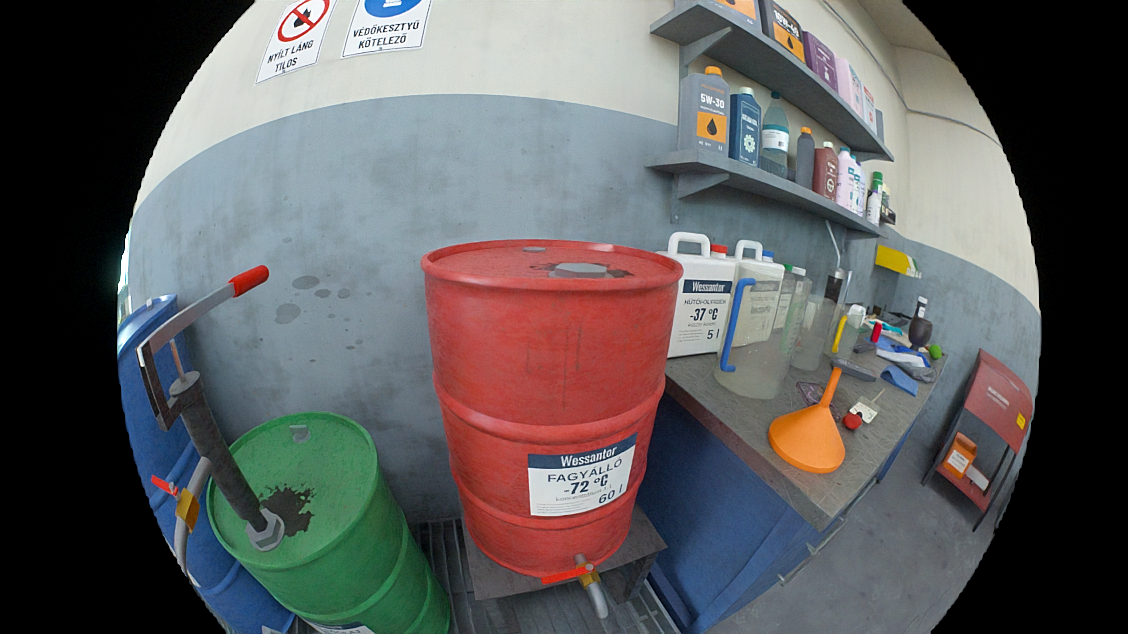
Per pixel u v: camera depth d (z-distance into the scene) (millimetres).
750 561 486
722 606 539
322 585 270
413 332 708
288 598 234
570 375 357
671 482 835
